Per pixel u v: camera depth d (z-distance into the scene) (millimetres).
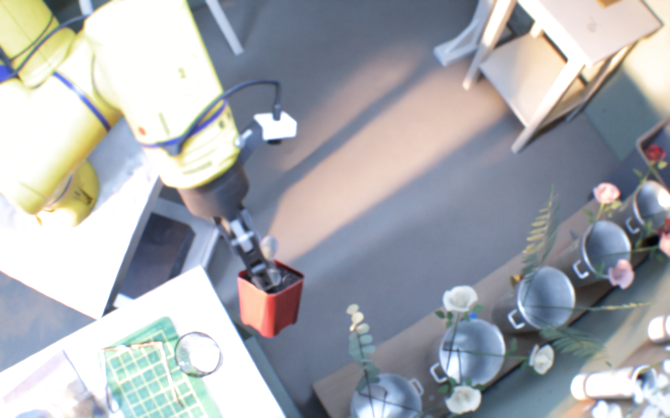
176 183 497
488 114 2097
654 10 1430
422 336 1503
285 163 2000
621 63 1730
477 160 2019
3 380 841
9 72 486
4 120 453
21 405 823
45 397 833
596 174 2011
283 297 635
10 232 1067
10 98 463
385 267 1863
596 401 710
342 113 2082
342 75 2147
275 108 530
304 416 1672
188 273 934
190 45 434
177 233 1633
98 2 1880
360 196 1957
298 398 1694
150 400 846
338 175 1986
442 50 2165
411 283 1843
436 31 2248
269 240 612
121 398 844
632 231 1348
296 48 2195
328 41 2211
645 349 765
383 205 1946
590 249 1468
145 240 1623
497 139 2056
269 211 1931
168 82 428
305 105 2092
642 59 1611
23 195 463
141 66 411
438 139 2048
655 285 1198
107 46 398
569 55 1446
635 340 914
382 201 1951
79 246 1060
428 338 1501
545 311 1379
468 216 1936
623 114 1861
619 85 1803
